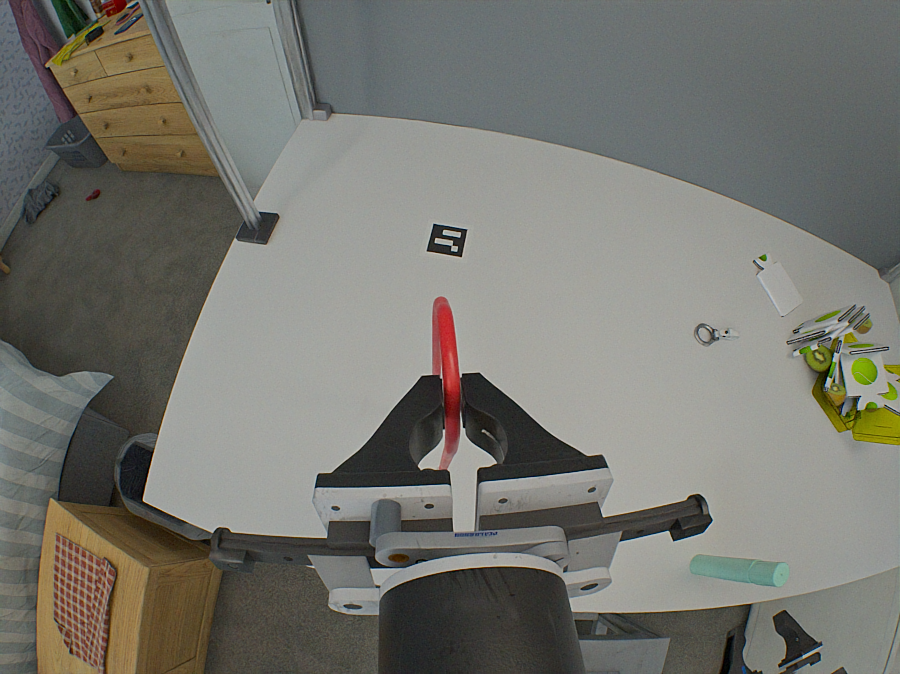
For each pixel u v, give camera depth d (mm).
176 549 913
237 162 1305
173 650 759
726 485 506
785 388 570
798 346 592
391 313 585
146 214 1577
